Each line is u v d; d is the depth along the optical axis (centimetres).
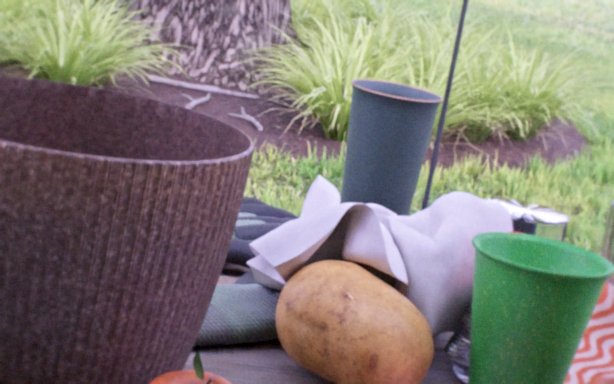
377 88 122.7
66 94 86.2
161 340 74.4
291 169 511.4
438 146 352.6
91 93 86.3
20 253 69.5
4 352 71.5
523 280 84.7
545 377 86.9
